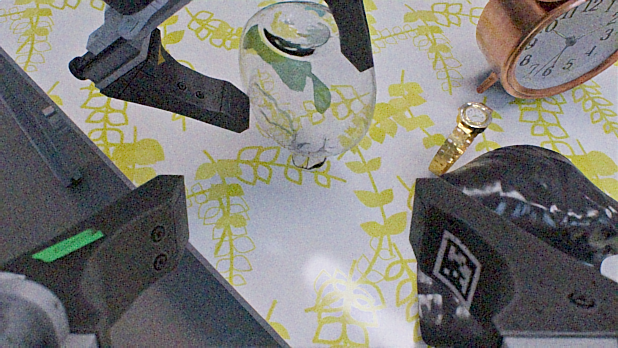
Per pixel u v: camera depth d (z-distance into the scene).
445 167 0.379
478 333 0.306
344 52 0.249
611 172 0.390
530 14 0.340
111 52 0.249
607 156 0.399
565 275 0.116
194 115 0.290
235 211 0.348
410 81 0.427
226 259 0.329
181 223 0.163
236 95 0.303
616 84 0.443
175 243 0.157
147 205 0.146
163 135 0.378
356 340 0.307
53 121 0.995
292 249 0.336
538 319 0.101
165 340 1.000
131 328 1.008
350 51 0.248
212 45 0.433
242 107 0.304
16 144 1.221
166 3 0.212
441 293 0.323
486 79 0.416
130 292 0.141
